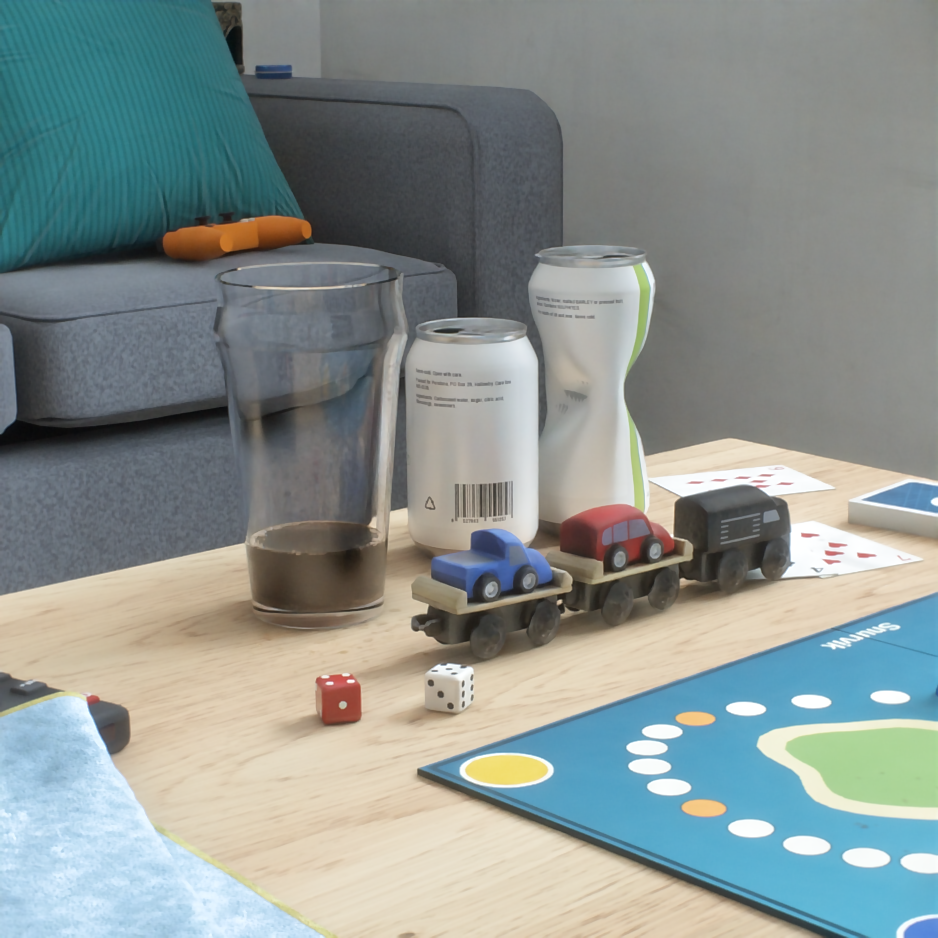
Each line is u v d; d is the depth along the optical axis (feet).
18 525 6.453
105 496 6.637
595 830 2.350
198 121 7.243
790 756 2.565
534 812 2.402
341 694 2.706
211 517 6.920
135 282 6.654
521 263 7.529
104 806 2.330
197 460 6.845
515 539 2.974
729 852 2.288
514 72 9.370
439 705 2.750
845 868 2.244
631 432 3.543
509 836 2.359
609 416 3.503
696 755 2.572
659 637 3.057
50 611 3.213
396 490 7.418
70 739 2.474
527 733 2.652
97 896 2.134
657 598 3.153
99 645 3.047
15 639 3.079
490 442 3.372
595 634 3.074
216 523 6.938
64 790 2.387
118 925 2.070
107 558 6.682
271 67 8.441
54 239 6.934
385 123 7.658
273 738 2.669
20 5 7.086
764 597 3.247
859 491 3.900
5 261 6.835
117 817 2.305
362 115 7.762
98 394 6.435
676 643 3.029
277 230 7.193
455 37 9.631
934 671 2.870
